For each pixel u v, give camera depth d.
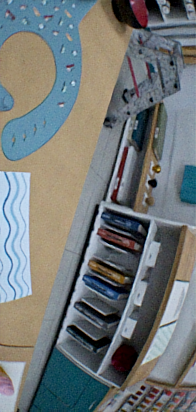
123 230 1.662
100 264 1.461
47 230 0.268
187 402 0.378
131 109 1.461
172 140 1.854
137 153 2.060
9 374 0.164
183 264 1.072
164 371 0.849
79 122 0.311
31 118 0.232
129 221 1.408
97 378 0.860
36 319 0.245
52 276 0.277
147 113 2.054
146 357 0.796
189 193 1.418
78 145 0.313
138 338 1.193
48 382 0.954
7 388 0.108
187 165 1.524
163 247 1.474
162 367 0.890
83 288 1.451
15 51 0.199
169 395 0.587
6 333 0.188
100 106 0.354
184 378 0.664
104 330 1.388
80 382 0.870
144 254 1.196
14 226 0.219
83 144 0.322
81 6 0.275
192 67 2.029
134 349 1.058
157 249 1.239
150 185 1.622
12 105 0.206
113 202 1.737
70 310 1.323
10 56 0.194
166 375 0.807
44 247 0.263
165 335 0.929
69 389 0.849
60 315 1.355
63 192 0.291
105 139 1.727
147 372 0.867
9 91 0.202
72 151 0.302
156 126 1.732
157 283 1.360
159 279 1.367
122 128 1.966
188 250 1.119
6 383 0.116
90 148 0.338
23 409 0.653
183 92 1.984
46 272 0.267
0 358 0.162
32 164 0.241
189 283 1.183
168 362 0.890
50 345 1.237
